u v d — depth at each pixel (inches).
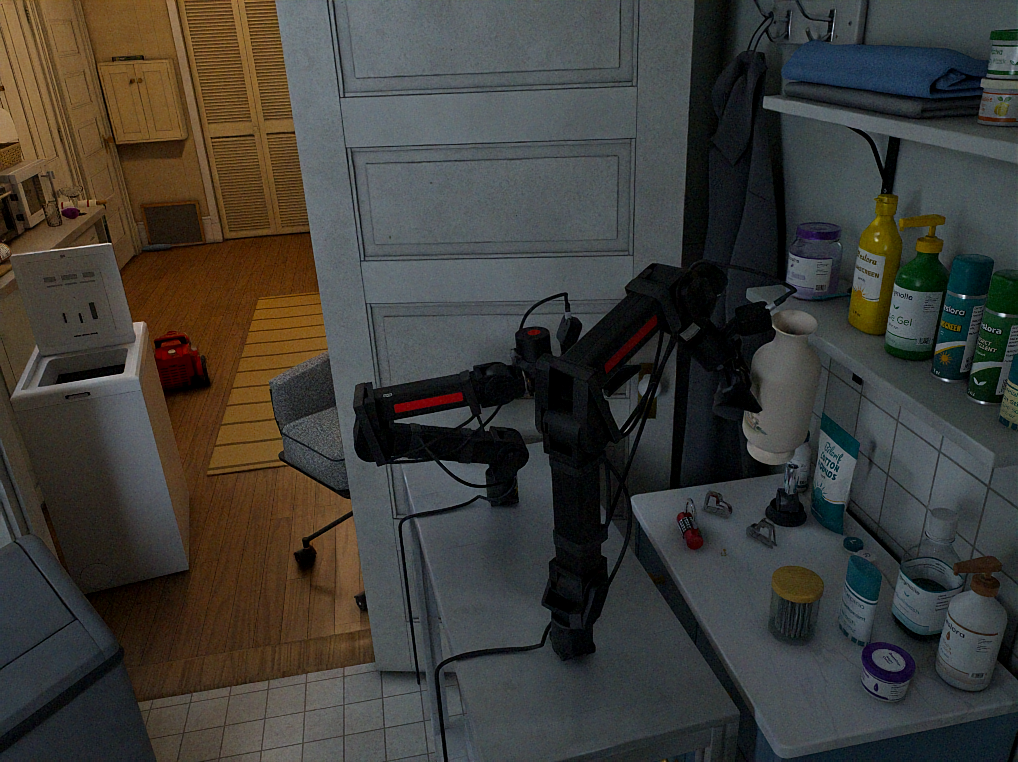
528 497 61.04
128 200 260.01
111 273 106.61
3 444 76.68
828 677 45.14
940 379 42.23
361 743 83.52
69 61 224.48
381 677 91.71
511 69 63.31
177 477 117.76
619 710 42.29
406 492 65.55
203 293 224.65
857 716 42.62
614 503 44.01
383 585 86.35
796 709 43.21
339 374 75.77
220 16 250.03
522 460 58.45
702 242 79.87
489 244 69.74
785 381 45.77
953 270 40.26
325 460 94.61
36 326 105.88
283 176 273.13
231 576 109.57
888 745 43.30
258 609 103.20
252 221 277.27
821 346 48.29
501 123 64.91
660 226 67.55
